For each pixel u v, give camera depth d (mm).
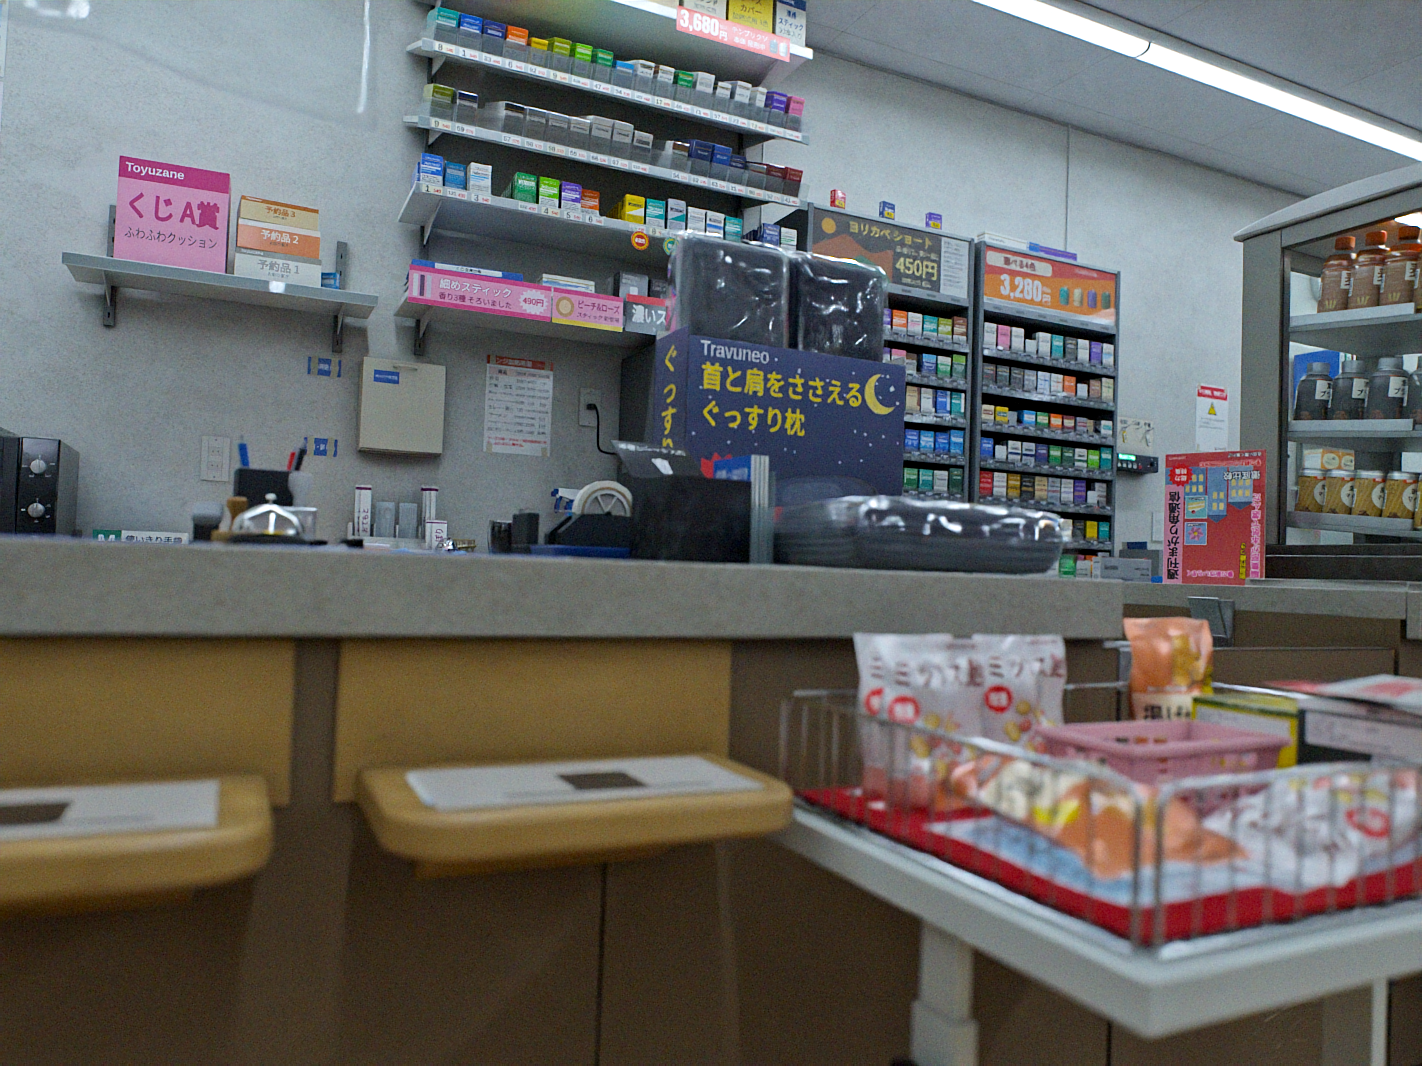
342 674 830
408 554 832
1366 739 848
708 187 3031
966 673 889
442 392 2911
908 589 1050
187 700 780
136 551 747
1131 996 537
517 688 893
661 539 1182
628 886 942
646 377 3012
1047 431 3636
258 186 2791
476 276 2723
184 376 2708
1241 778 583
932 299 3422
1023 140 3999
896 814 843
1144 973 538
